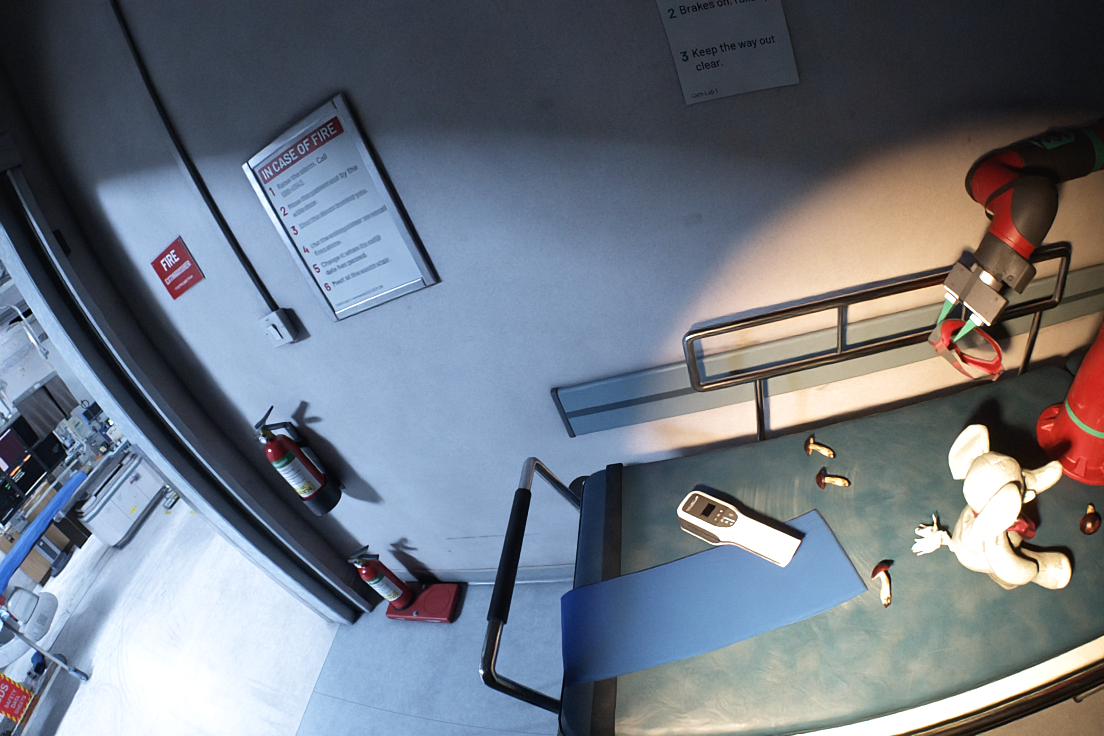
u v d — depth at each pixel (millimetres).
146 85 658
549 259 849
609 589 704
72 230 911
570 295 890
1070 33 309
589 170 731
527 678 1313
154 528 3295
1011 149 436
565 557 1504
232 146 766
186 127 739
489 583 1703
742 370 906
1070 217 511
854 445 718
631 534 784
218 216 873
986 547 390
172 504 3525
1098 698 411
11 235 703
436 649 1520
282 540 1469
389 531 1591
